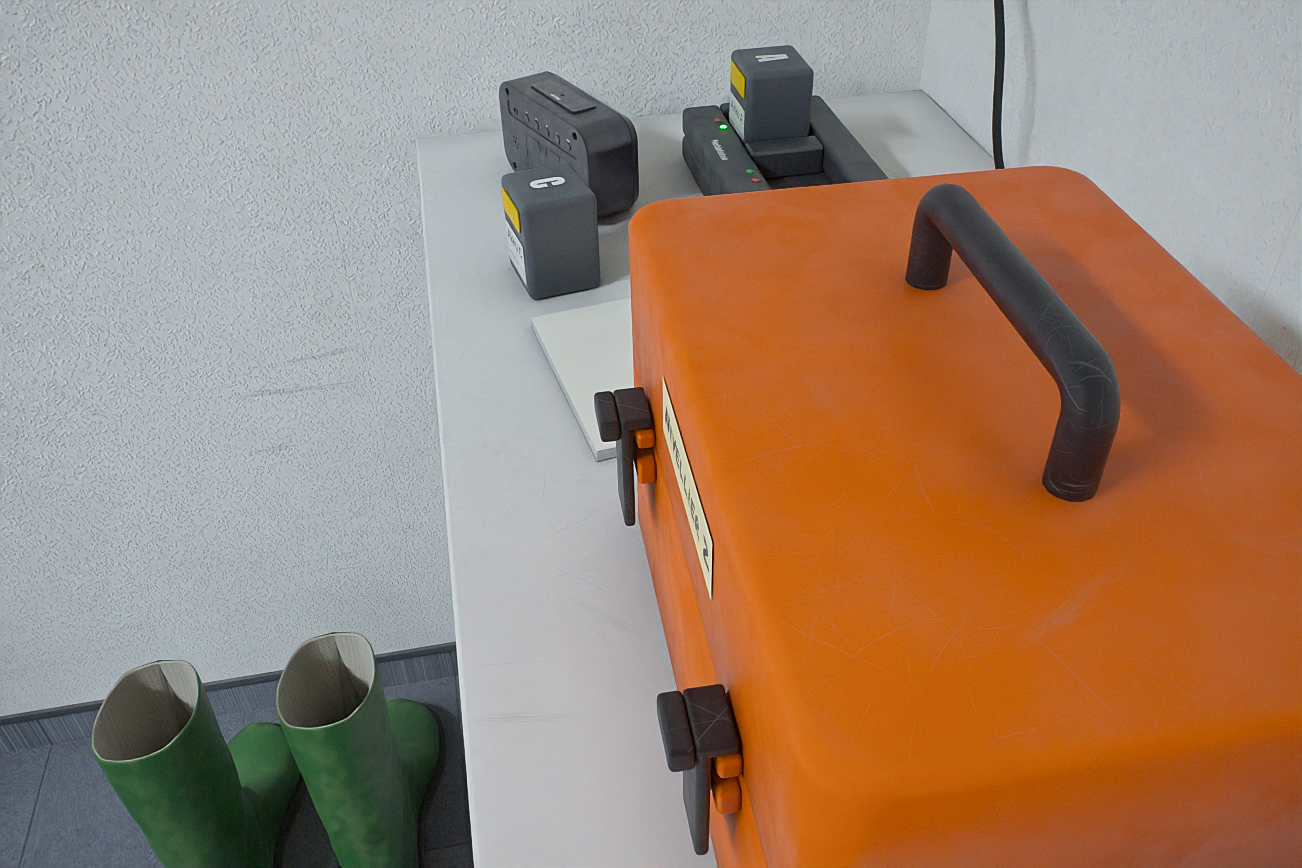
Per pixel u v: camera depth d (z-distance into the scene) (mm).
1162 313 398
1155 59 698
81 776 1322
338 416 1150
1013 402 358
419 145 951
